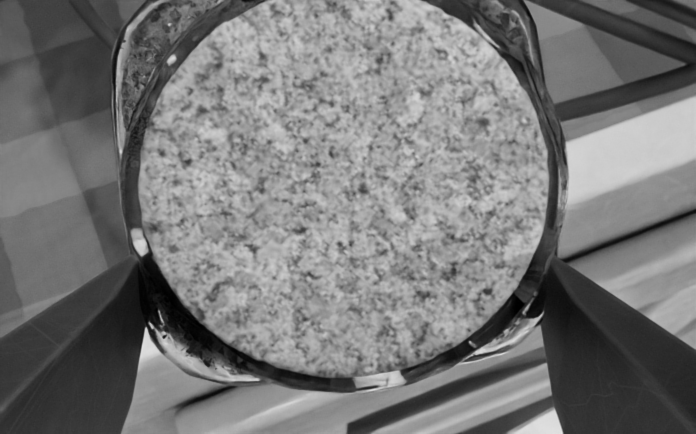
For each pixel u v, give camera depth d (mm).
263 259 94
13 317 437
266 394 546
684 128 481
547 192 94
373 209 94
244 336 94
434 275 94
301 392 546
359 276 94
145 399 510
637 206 537
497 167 94
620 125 482
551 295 121
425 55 92
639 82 241
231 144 92
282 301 94
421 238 94
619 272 578
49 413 95
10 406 86
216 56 91
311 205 93
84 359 103
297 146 92
